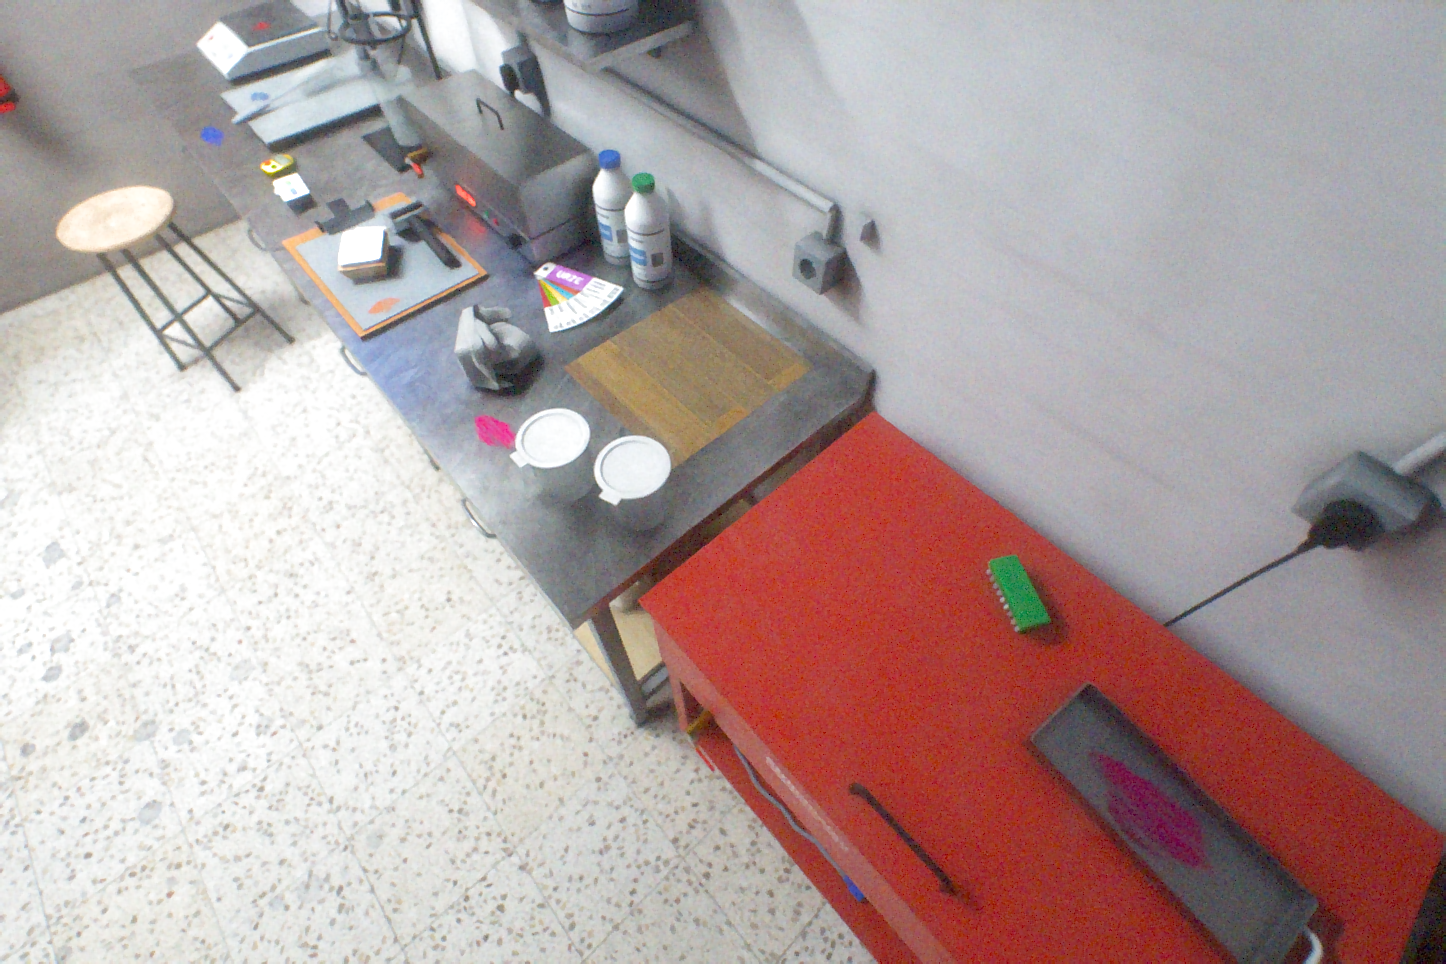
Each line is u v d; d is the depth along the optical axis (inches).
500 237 58.46
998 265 33.90
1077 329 32.56
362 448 88.92
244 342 100.55
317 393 94.60
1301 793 31.26
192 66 77.16
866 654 35.12
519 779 65.30
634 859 61.37
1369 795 31.22
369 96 71.50
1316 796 31.19
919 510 40.31
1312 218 23.17
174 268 110.66
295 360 98.38
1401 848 29.96
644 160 53.42
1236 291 26.28
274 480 85.90
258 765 66.02
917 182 34.78
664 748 66.99
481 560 79.24
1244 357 27.45
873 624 36.09
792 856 55.44
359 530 81.60
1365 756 33.90
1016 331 35.37
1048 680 34.33
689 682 40.93
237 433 90.38
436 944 57.66
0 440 89.64
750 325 51.94
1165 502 34.37
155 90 73.82
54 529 81.64
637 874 60.68
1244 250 25.28
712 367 49.31
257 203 61.39
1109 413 33.89
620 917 58.80
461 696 69.96
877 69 32.79
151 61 97.81
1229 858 29.62
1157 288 28.54
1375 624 29.63
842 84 34.86
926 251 36.92
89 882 60.28
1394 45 19.45
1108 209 28.22
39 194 98.49
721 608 36.62
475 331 46.86
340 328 51.74
